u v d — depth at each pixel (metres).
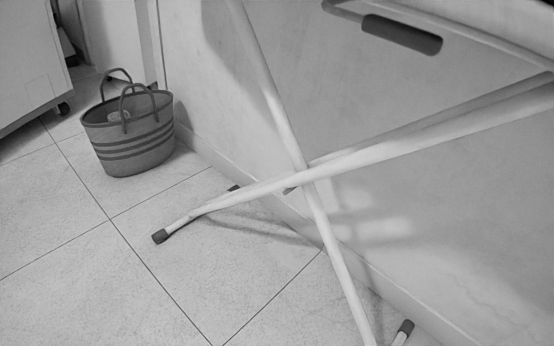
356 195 0.821
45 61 1.225
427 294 0.799
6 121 1.134
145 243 0.973
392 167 0.704
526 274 0.578
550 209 0.497
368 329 0.681
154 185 1.174
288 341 0.796
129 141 1.085
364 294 0.926
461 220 0.638
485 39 0.170
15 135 1.305
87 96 1.626
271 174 1.051
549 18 0.130
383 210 0.780
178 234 1.016
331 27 0.650
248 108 0.975
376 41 0.596
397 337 0.806
